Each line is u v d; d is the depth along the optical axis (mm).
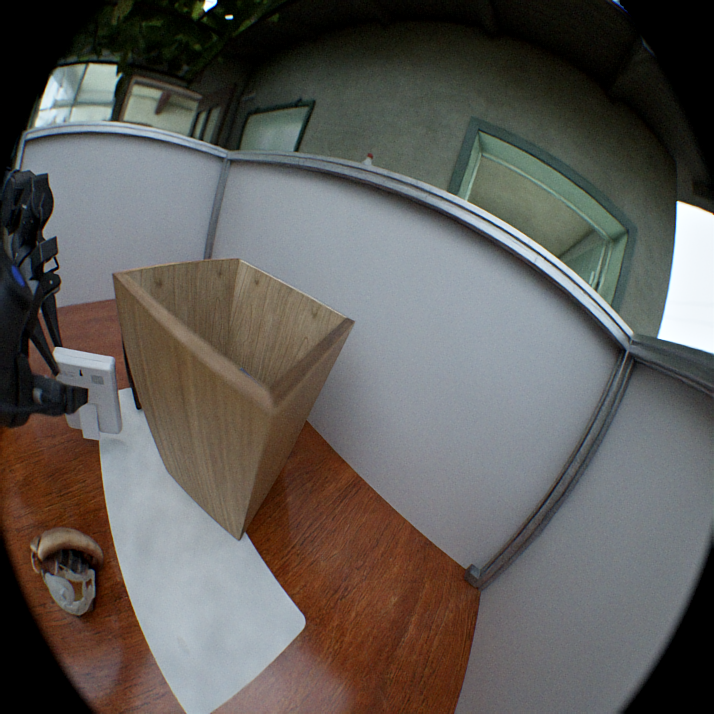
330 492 491
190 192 690
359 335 519
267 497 412
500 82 635
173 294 282
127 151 384
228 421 179
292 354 437
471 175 935
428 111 862
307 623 263
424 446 465
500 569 361
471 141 783
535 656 136
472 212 337
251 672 169
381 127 1004
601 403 253
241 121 1671
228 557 286
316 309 419
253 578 282
